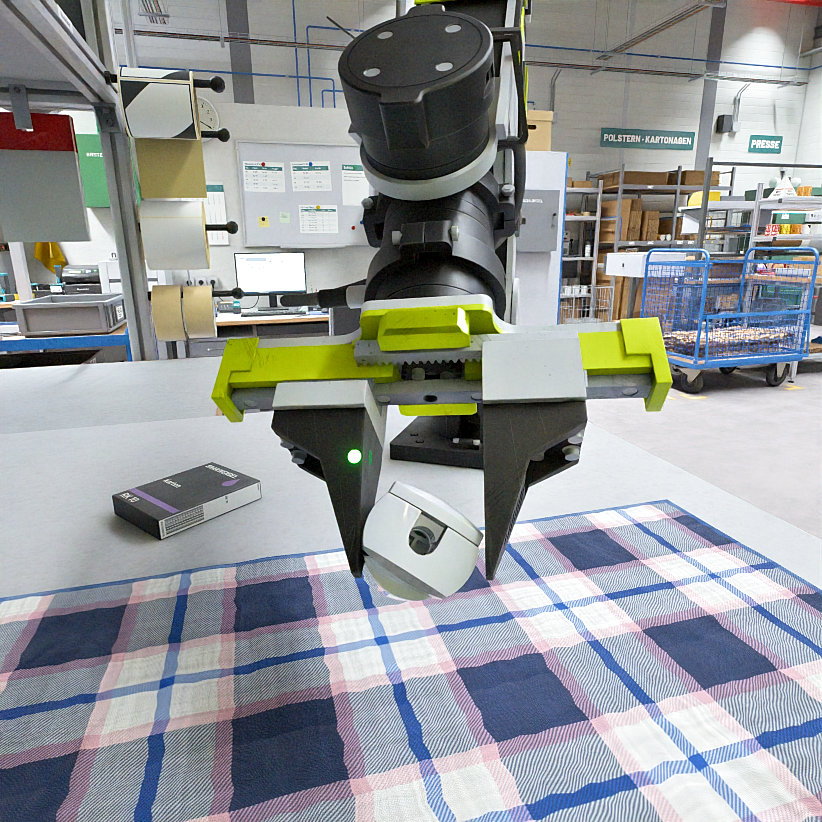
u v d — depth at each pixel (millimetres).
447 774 213
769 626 293
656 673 261
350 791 206
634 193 7892
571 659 271
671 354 4739
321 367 246
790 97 8255
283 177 4304
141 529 402
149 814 198
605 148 7691
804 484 2917
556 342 221
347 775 212
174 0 5984
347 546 204
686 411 4197
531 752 222
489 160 249
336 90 6555
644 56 7511
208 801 203
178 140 950
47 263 4029
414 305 228
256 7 6198
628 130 7708
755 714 238
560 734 230
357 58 228
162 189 961
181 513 397
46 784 211
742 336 4786
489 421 209
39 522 417
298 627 296
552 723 235
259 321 3765
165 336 1060
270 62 6367
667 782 209
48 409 748
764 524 401
